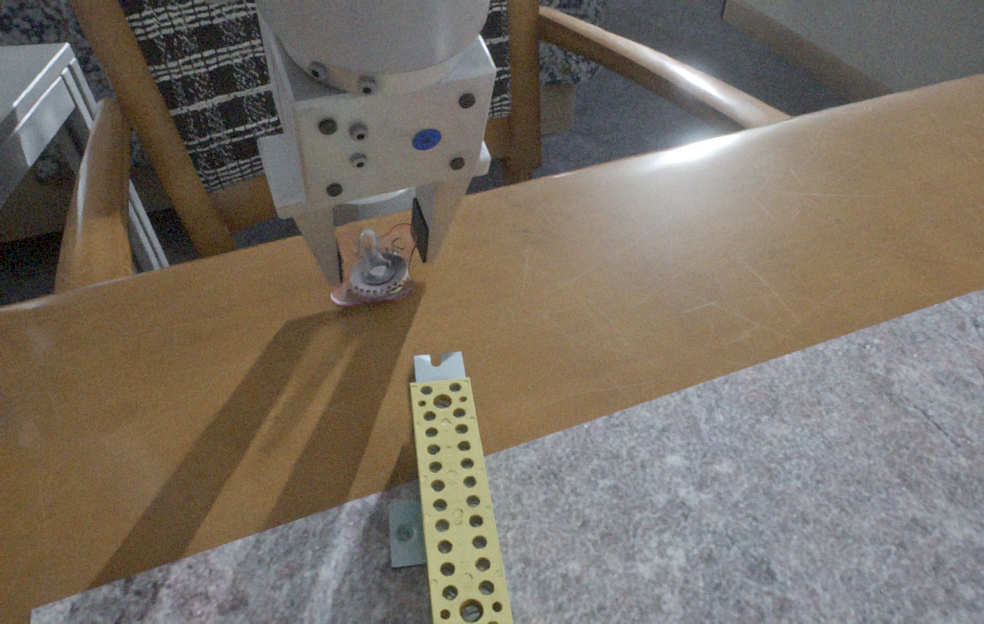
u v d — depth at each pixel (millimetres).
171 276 381
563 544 260
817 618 239
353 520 270
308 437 300
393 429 302
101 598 250
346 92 224
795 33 2195
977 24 1638
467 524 239
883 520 264
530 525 266
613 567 253
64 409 315
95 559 262
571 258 383
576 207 418
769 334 338
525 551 259
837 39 2048
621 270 375
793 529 262
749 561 254
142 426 307
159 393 321
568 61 1552
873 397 307
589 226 404
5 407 317
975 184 425
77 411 314
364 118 235
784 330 339
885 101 503
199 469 290
